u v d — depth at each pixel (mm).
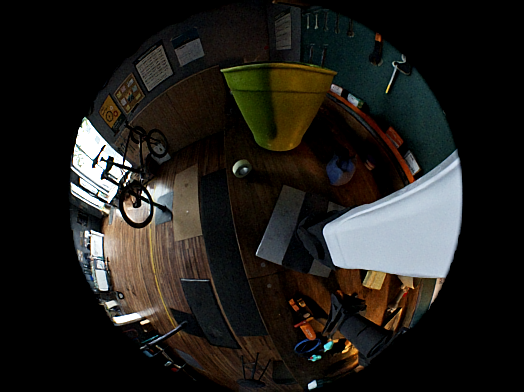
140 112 654
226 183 1380
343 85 309
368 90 198
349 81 256
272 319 179
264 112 206
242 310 792
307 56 339
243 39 407
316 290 206
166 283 865
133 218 1281
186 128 1468
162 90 637
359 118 365
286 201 285
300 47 301
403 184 222
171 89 715
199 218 1225
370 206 64
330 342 95
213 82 946
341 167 296
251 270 241
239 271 983
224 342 528
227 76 138
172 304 726
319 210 260
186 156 1686
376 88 152
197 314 718
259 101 178
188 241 1121
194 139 1757
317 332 138
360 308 93
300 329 154
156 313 541
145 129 973
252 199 313
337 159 303
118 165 380
